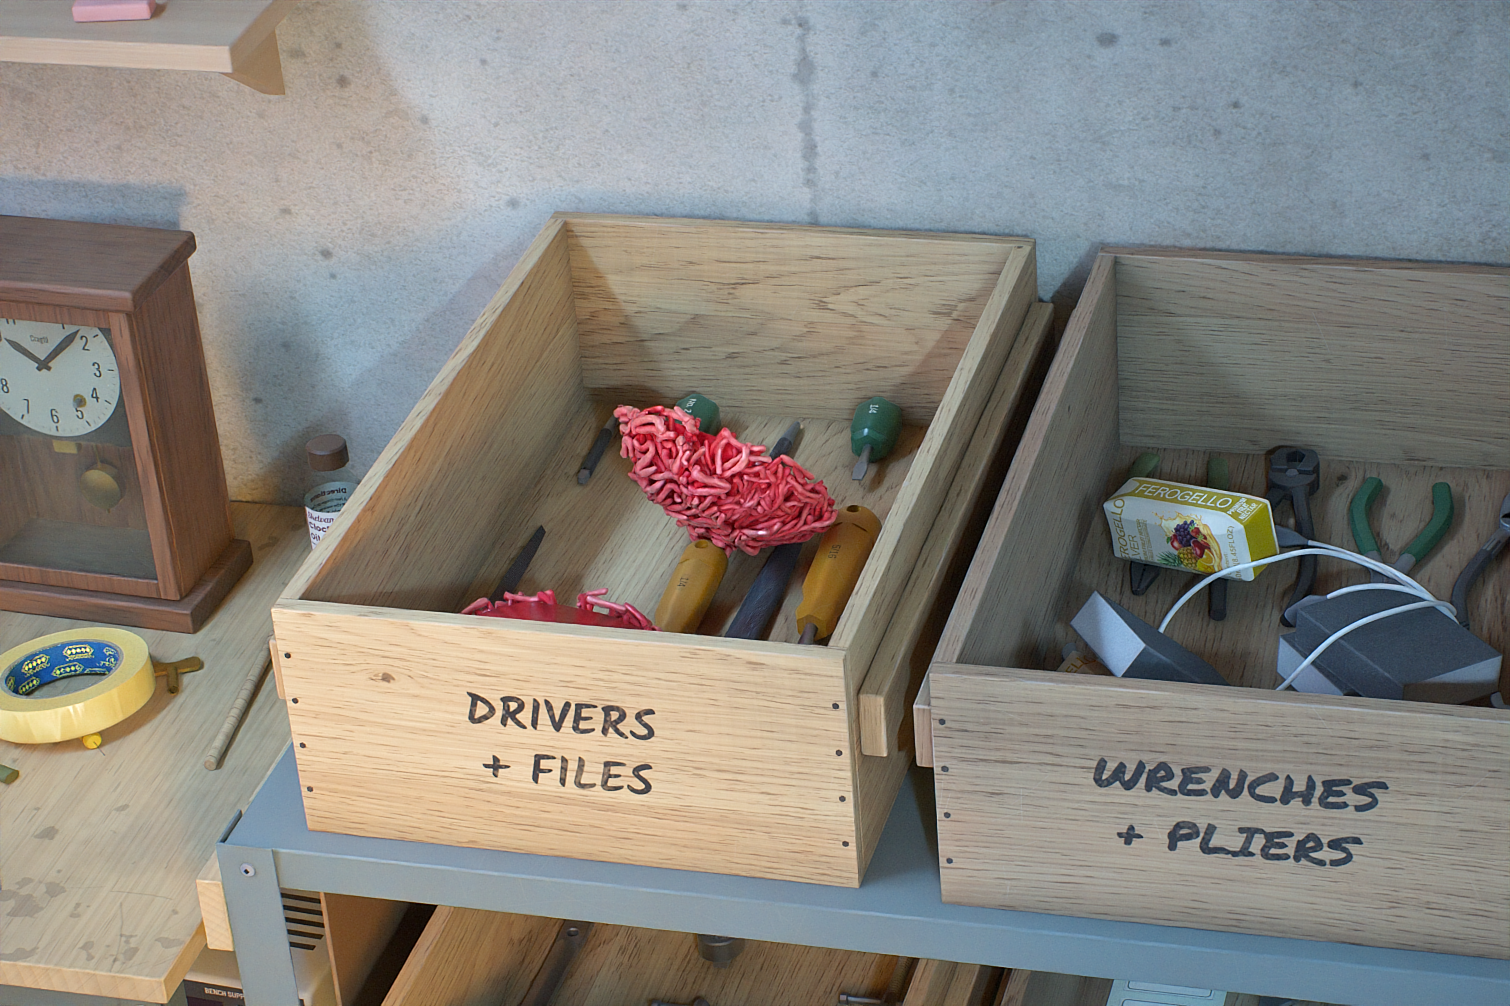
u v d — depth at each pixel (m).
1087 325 2.183
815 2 2.287
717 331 2.374
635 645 1.913
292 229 2.482
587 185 2.402
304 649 1.974
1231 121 2.256
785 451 2.343
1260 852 1.873
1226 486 2.269
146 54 2.248
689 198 2.387
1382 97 2.221
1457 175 2.236
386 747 1.996
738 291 2.353
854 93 2.314
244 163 2.464
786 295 2.346
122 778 2.317
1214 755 1.849
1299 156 2.257
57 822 2.279
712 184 2.377
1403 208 2.257
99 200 2.511
